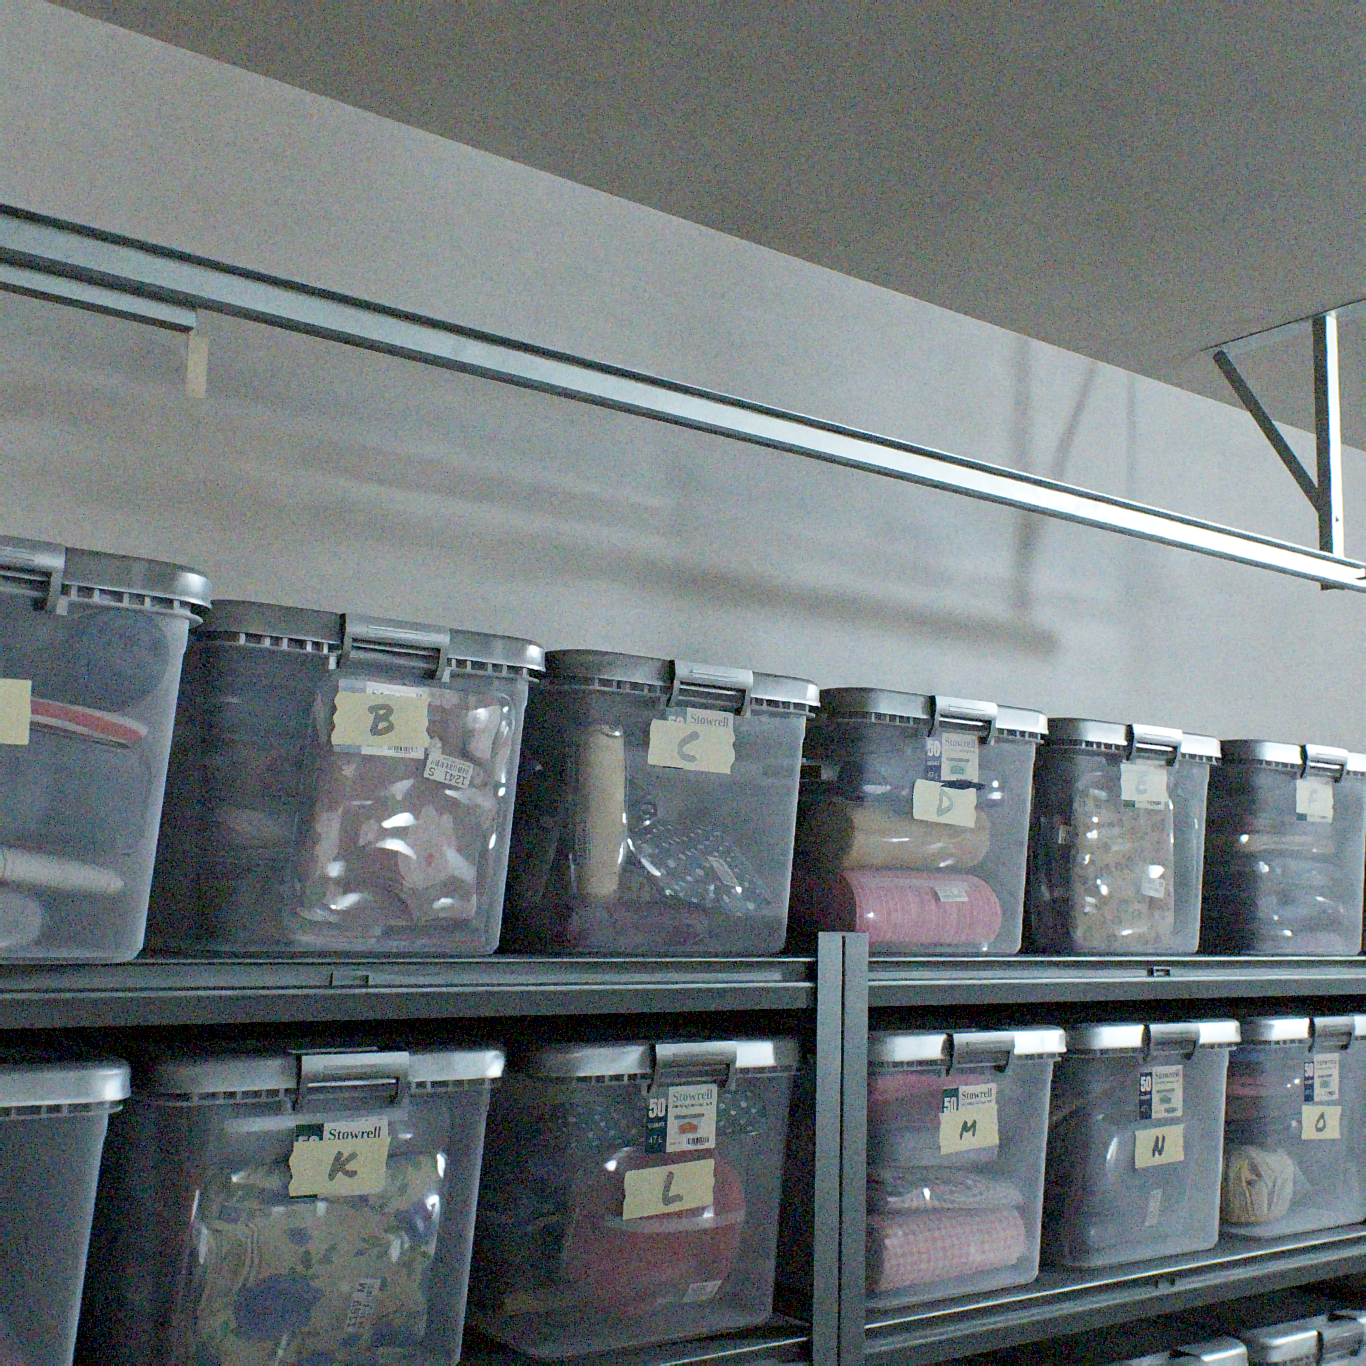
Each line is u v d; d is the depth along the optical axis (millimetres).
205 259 1709
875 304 2998
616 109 2361
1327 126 2356
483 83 2295
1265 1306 2445
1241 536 2842
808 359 2881
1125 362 3393
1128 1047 2123
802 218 2720
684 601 2657
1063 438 3292
